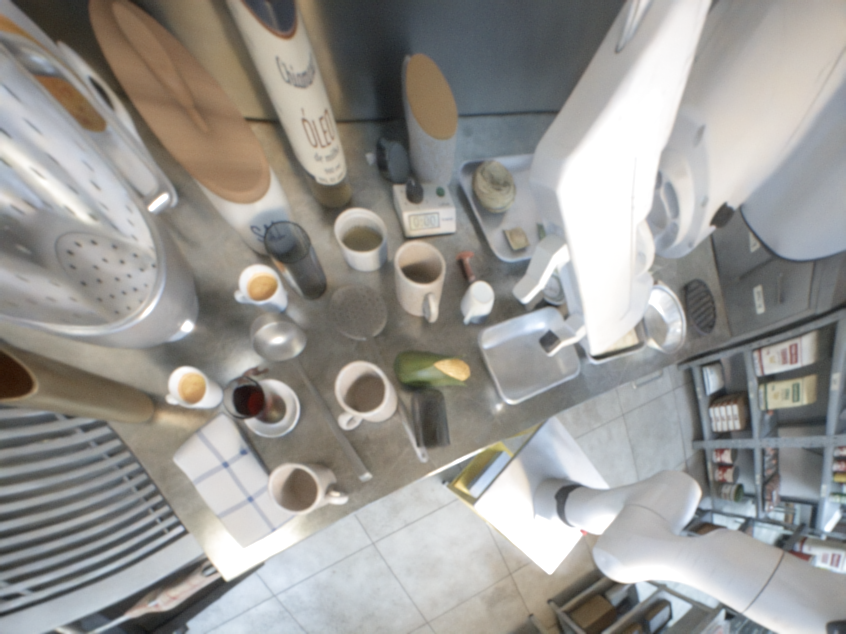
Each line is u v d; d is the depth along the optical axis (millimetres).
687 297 580
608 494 487
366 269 368
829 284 854
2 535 376
